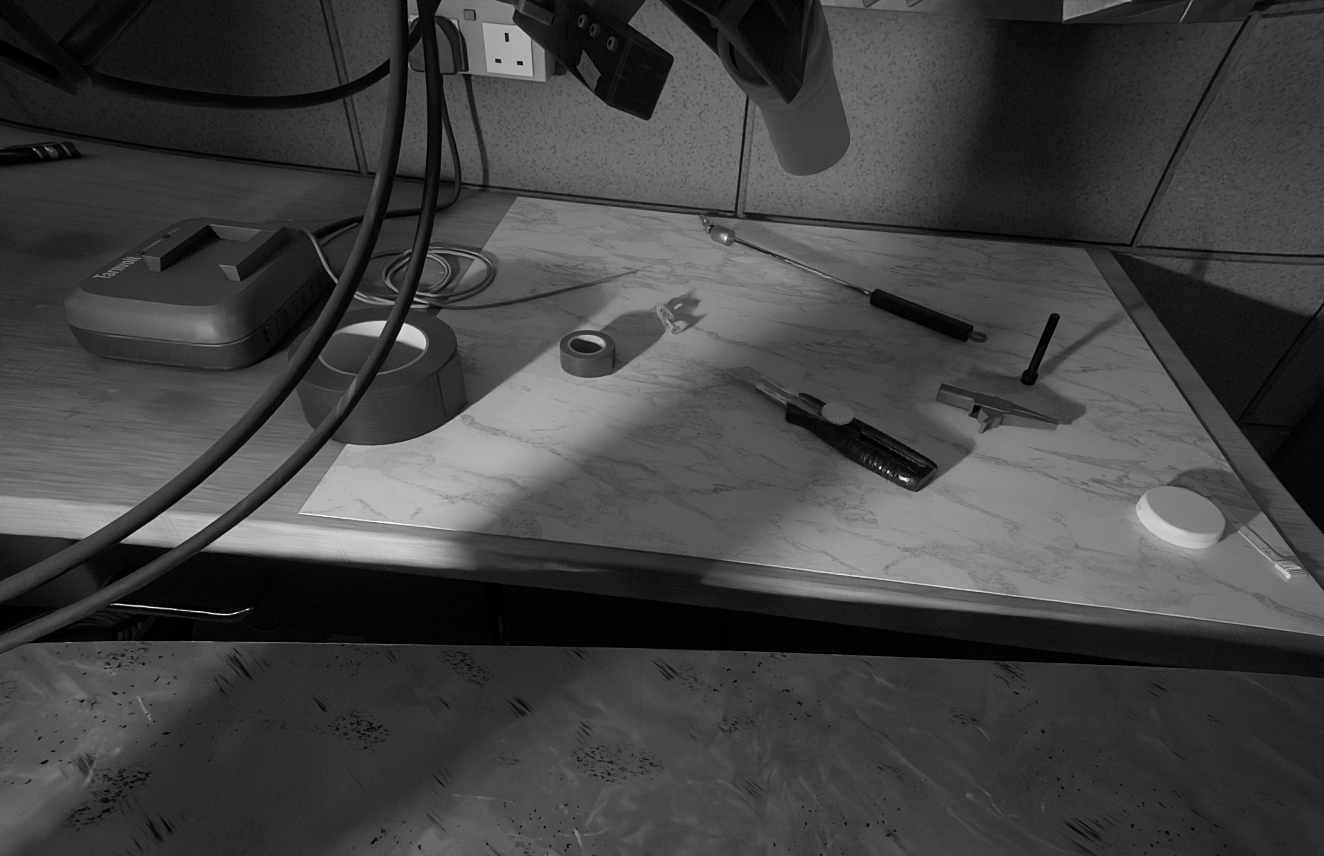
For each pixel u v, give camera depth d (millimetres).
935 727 400
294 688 398
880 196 895
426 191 213
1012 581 504
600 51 364
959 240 901
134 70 902
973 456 599
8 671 401
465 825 350
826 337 723
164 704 388
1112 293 818
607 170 909
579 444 584
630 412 619
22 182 859
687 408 627
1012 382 681
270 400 194
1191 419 652
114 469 539
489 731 385
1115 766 390
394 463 557
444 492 537
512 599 625
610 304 748
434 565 517
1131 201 873
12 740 376
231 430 191
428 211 212
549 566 506
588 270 798
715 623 618
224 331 604
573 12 384
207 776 362
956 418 636
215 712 386
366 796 358
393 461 558
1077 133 835
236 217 841
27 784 361
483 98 874
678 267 815
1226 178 851
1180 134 827
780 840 352
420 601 638
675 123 868
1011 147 849
